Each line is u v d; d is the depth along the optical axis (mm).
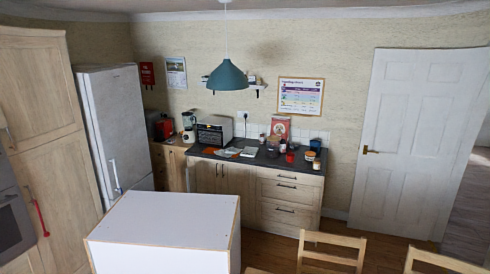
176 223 1970
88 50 2909
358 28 2613
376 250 2877
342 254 2836
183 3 2100
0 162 1733
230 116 3390
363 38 2628
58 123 2080
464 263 1593
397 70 2503
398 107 2608
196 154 2992
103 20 3026
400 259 2757
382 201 2978
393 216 2997
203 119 3233
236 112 3344
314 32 2754
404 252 2843
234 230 1954
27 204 1929
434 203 2815
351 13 2567
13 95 1780
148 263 1867
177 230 1901
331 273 1860
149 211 2102
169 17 3184
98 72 2252
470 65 2333
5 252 1848
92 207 2483
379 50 2490
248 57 3063
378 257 2787
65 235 2245
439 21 2393
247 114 3294
